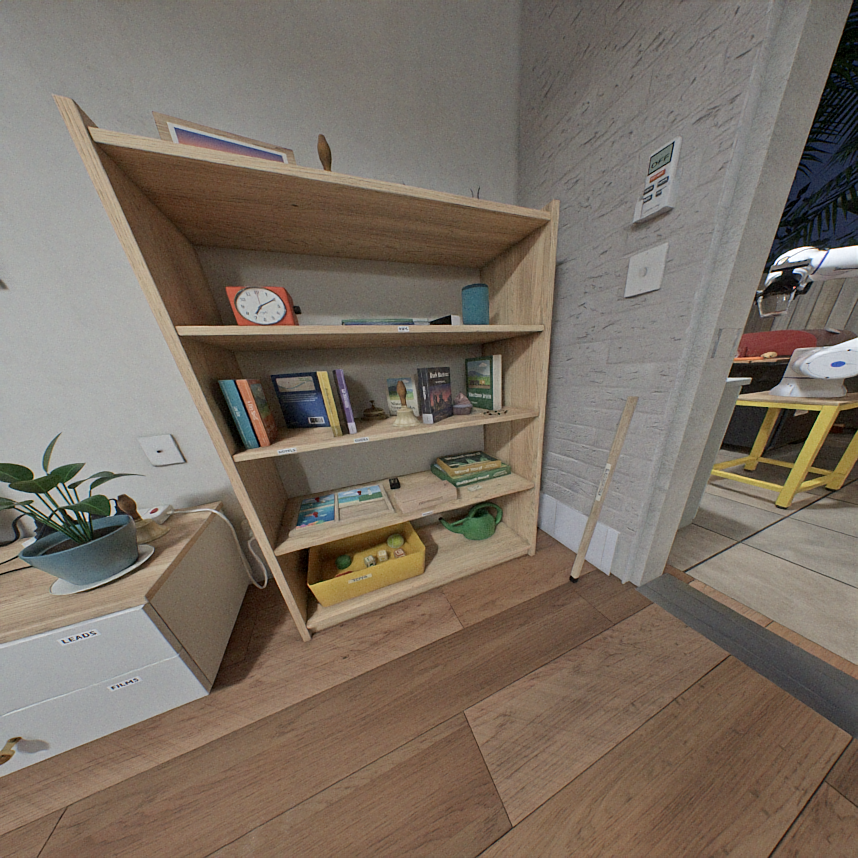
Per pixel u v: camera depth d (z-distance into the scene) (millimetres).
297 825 428
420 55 663
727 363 597
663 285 573
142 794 472
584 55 606
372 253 706
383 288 782
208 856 405
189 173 401
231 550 796
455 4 656
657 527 737
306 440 600
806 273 947
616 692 572
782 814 409
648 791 439
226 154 385
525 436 857
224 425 518
